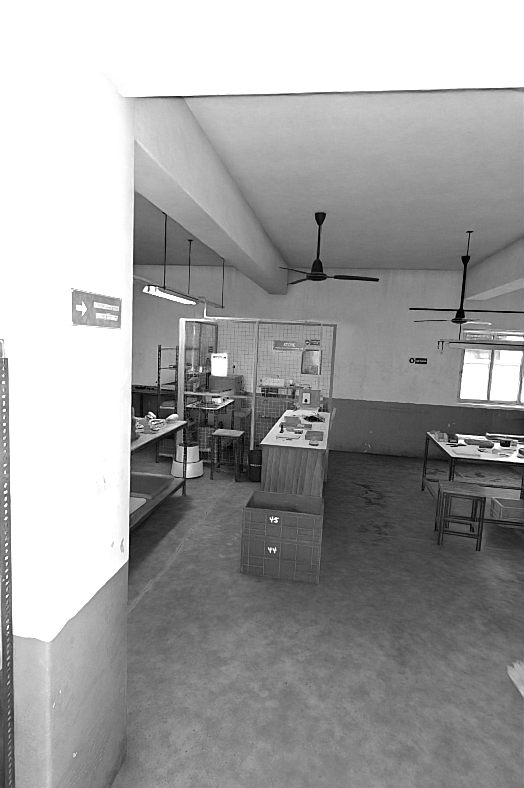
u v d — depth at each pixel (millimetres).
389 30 1102
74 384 1296
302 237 5164
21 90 1106
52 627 1268
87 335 1347
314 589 3148
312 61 1236
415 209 3941
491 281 5596
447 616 2903
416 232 4708
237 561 3496
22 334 1172
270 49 1194
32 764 1310
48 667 1270
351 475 5985
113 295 1486
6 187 1139
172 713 2051
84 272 1309
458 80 1291
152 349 7770
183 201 2609
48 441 1198
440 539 3962
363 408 7239
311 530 3190
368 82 1321
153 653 2434
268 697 2170
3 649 1223
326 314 7190
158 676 2271
